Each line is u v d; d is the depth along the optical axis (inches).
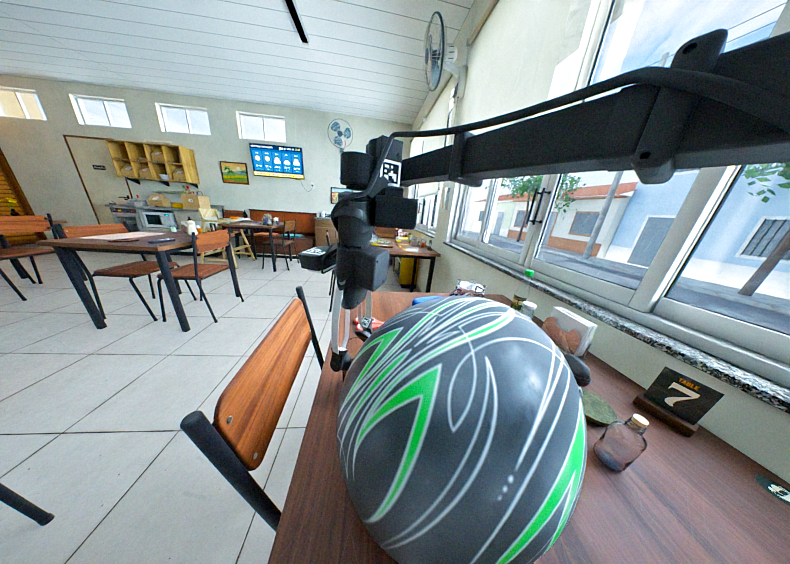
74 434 30.50
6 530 20.66
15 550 19.54
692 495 9.52
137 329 57.35
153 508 24.15
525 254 36.66
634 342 19.01
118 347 49.72
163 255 50.76
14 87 104.46
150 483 26.38
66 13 64.14
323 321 73.28
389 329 7.95
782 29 12.17
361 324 14.08
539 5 29.47
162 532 22.38
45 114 110.80
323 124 134.18
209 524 23.56
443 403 4.98
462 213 66.34
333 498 8.77
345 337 12.67
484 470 4.21
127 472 27.11
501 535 4.00
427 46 54.51
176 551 21.20
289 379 17.85
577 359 17.07
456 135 6.98
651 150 3.16
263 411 13.37
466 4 55.02
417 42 70.33
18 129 111.31
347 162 8.70
